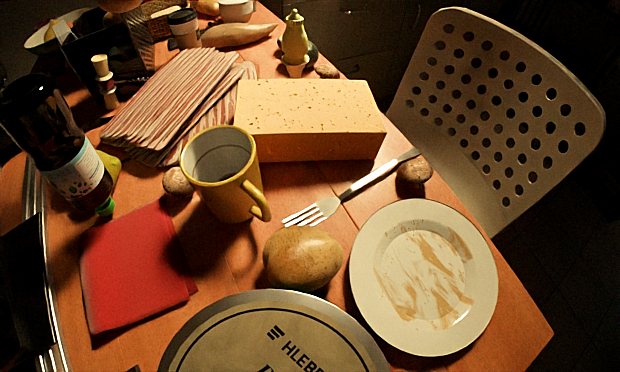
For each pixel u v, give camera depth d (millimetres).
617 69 933
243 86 361
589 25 987
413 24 1082
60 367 193
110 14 422
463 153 661
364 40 1047
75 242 297
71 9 794
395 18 1012
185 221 321
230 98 431
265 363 172
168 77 422
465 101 604
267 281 283
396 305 263
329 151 354
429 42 581
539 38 1325
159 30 573
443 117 675
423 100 694
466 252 288
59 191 224
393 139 400
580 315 826
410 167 331
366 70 1205
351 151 356
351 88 375
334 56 1052
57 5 746
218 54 446
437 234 308
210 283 280
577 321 813
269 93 355
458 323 240
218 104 419
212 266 291
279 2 781
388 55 1185
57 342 199
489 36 484
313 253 242
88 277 256
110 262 278
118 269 275
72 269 276
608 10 730
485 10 1192
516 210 516
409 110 745
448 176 692
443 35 550
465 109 613
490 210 596
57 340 201
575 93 358
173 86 402
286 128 319
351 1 863
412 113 744
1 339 177
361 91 373
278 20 637
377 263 286
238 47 555
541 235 1065
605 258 964
